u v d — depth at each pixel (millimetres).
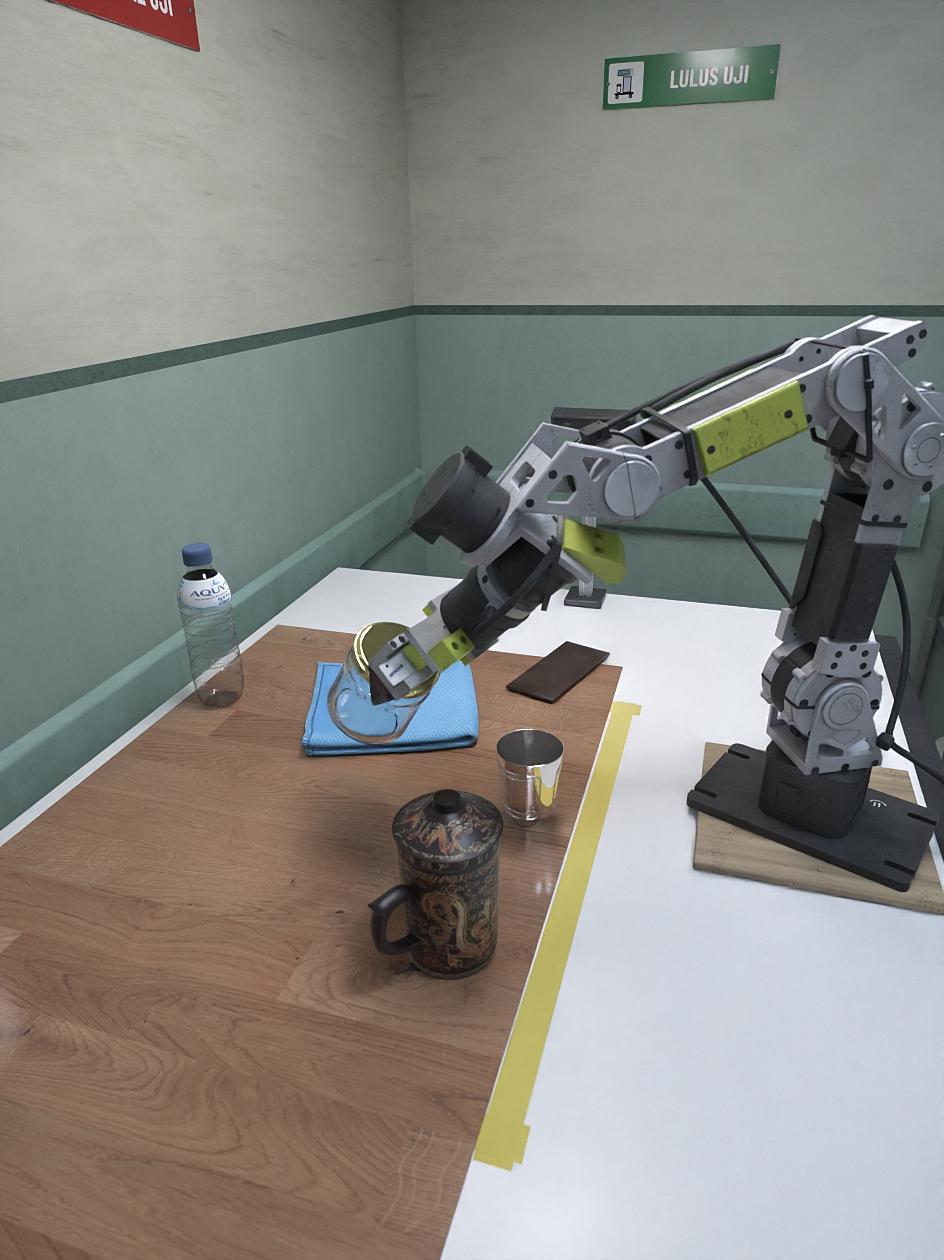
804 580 726
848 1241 475
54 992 643
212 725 1002
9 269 888
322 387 1588
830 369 592
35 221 913
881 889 719
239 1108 553
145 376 1110
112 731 1091
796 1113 545
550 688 1056
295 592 1528
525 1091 563
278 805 855
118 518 1090
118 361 1058
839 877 733
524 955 668
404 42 1756
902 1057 581
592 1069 577
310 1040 600
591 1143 530
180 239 1147
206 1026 612
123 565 1110
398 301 1890
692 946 677
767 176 1662
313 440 1577
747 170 1668
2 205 871
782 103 1605
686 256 1765
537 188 1796
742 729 977
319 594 1384
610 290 1838
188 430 1211
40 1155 526
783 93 1598
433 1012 620
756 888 736
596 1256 470
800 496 1879
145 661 1153
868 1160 517
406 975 652
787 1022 609
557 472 584
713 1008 621
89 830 823
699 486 1941
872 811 801
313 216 1485
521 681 1074
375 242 1741
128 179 1040
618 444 603
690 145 1679
